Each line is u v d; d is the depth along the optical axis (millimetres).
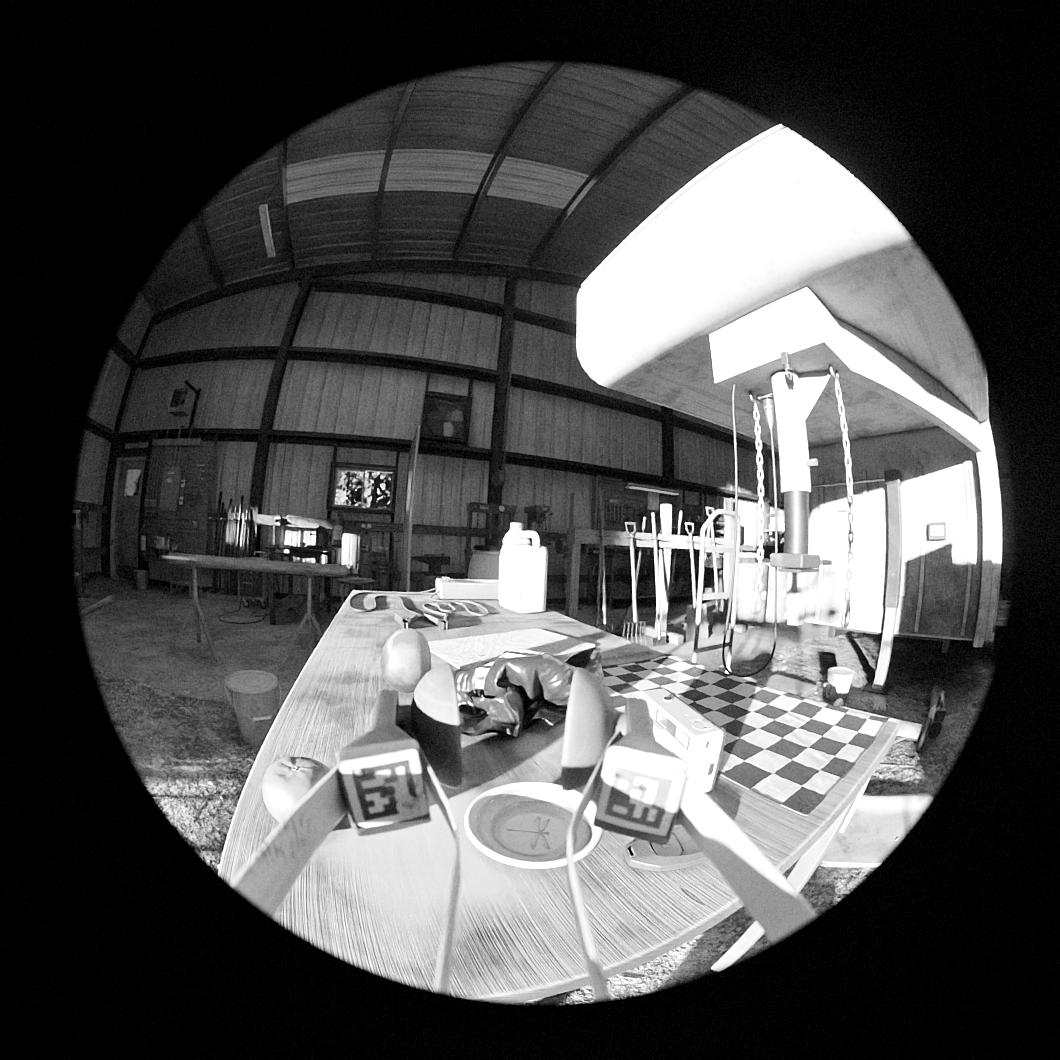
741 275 984
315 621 2302
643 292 1389
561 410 6520
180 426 3628
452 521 5709
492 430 5983
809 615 2558
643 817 67
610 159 3399
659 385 1928
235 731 1183
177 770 673
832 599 2371
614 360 1769
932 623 1492
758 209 757
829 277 778
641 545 3761
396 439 5176
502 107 2252
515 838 199
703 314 1240
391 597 1285
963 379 819
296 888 103
